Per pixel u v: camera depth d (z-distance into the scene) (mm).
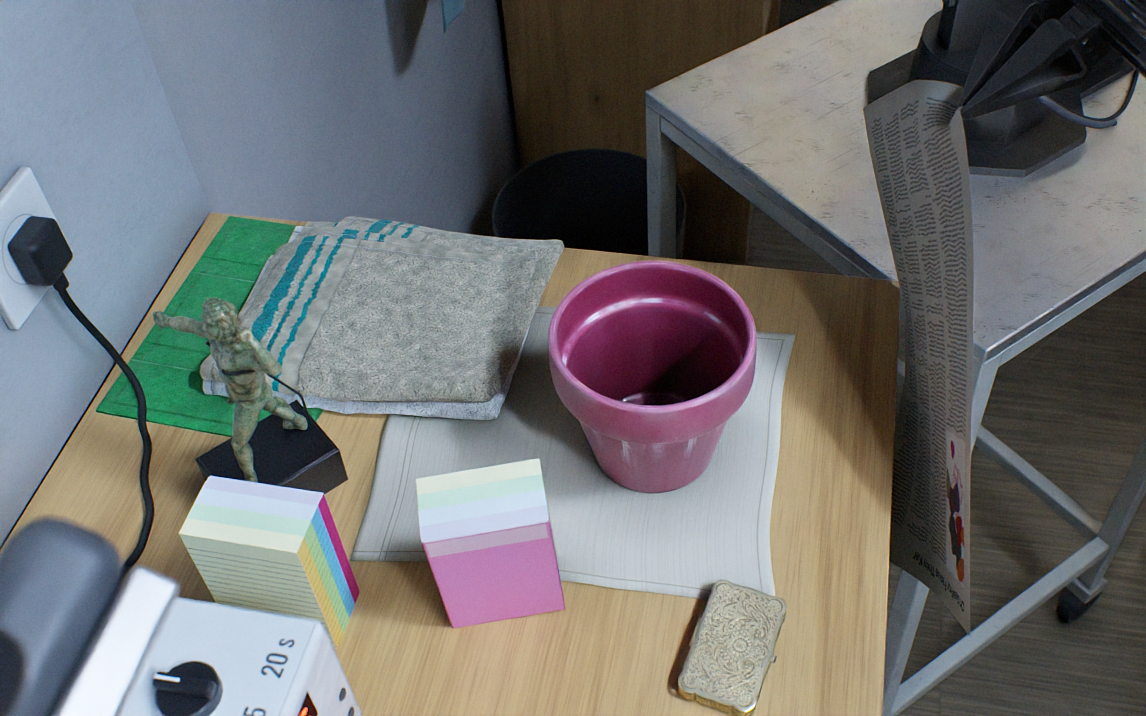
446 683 777
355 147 1485
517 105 2158
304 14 1299
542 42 2047
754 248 2358
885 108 895
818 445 891
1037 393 2072
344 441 918
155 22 1016
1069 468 1962
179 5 1050
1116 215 1060
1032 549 1863
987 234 1053
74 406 939
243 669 646
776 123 1176
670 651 784
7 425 861
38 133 857
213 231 1093
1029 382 2090
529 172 1969
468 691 772
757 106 1197
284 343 943
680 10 1946
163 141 1021
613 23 1990
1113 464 1963
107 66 929
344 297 975
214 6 1109
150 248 1020
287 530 722
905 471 969
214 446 922
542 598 789
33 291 859
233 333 747
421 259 1004
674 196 1321
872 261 1038
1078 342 2146
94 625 340
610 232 2103
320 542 745
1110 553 1646
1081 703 1690
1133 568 1831
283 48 1259
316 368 925
